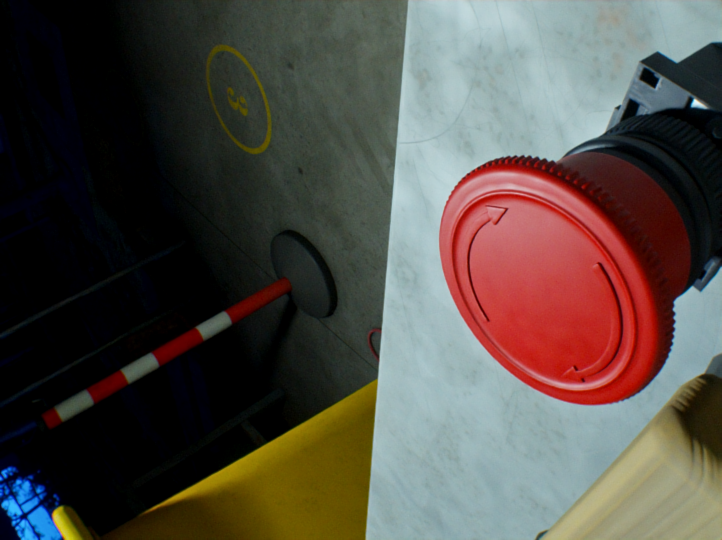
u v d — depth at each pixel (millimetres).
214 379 3487
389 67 1554
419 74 209
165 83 2456
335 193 1923
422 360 274
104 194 3614
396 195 242
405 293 263
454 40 194
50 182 3963
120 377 1836
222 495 625
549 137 184
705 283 128
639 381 93
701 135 112
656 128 112
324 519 618
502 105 191
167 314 3026
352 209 1895
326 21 1648
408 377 287
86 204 3987
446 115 208
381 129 1665
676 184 103
